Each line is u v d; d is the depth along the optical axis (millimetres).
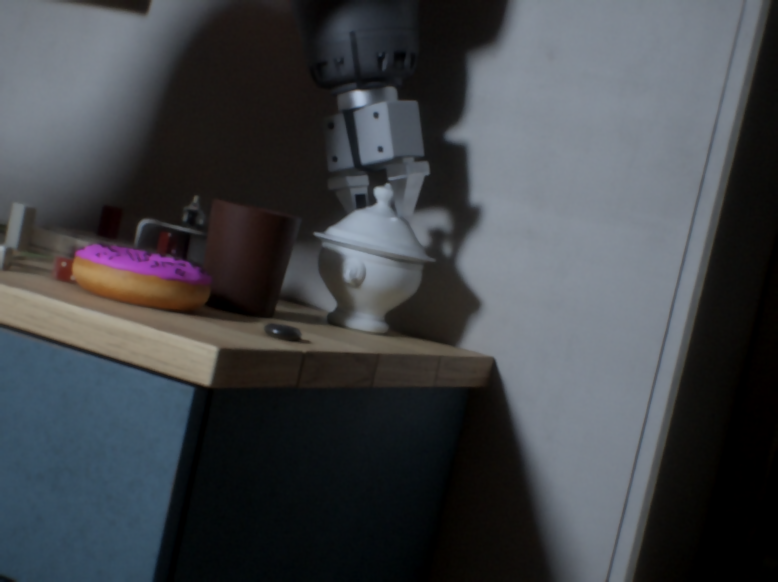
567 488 1345
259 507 1102
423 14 1432
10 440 1069
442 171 1416
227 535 1073
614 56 1344
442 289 1410
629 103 1336
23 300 1069
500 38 1395
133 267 1119
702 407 1383
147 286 1120
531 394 1364
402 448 1283
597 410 1336
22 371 1067
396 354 1213
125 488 1022
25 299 1068
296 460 1133
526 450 1364
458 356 1315
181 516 1023
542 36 1376
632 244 1328
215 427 1028
